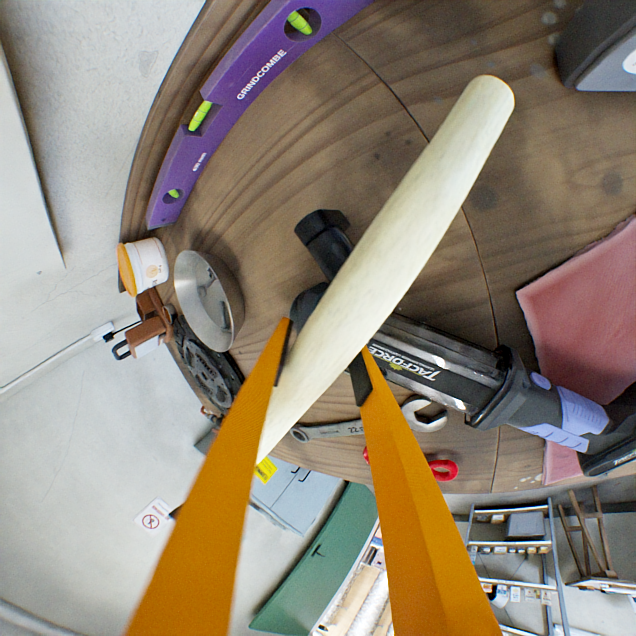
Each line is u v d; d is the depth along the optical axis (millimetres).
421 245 55
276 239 195
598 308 64
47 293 231
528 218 83
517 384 89
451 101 73
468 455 176
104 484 587
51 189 100
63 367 618
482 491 183
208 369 387
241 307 252
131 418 875
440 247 126
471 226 109
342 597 2661
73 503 387
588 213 52
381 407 58
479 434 160
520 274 100
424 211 51
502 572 595
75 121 65
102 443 683
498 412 99
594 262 58
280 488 1036
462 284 127
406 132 101
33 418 392
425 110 86
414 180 52
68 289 293
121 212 253
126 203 226
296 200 166
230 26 62
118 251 296
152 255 315
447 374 119
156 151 175
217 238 240
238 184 189
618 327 53
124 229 278
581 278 68
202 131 148
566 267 74
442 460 186
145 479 796
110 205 217
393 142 109
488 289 119
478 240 109
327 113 117
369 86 92
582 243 62
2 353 173
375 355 146
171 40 56
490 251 107
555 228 73
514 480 149
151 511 720
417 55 62
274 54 85
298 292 208
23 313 188
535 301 97
